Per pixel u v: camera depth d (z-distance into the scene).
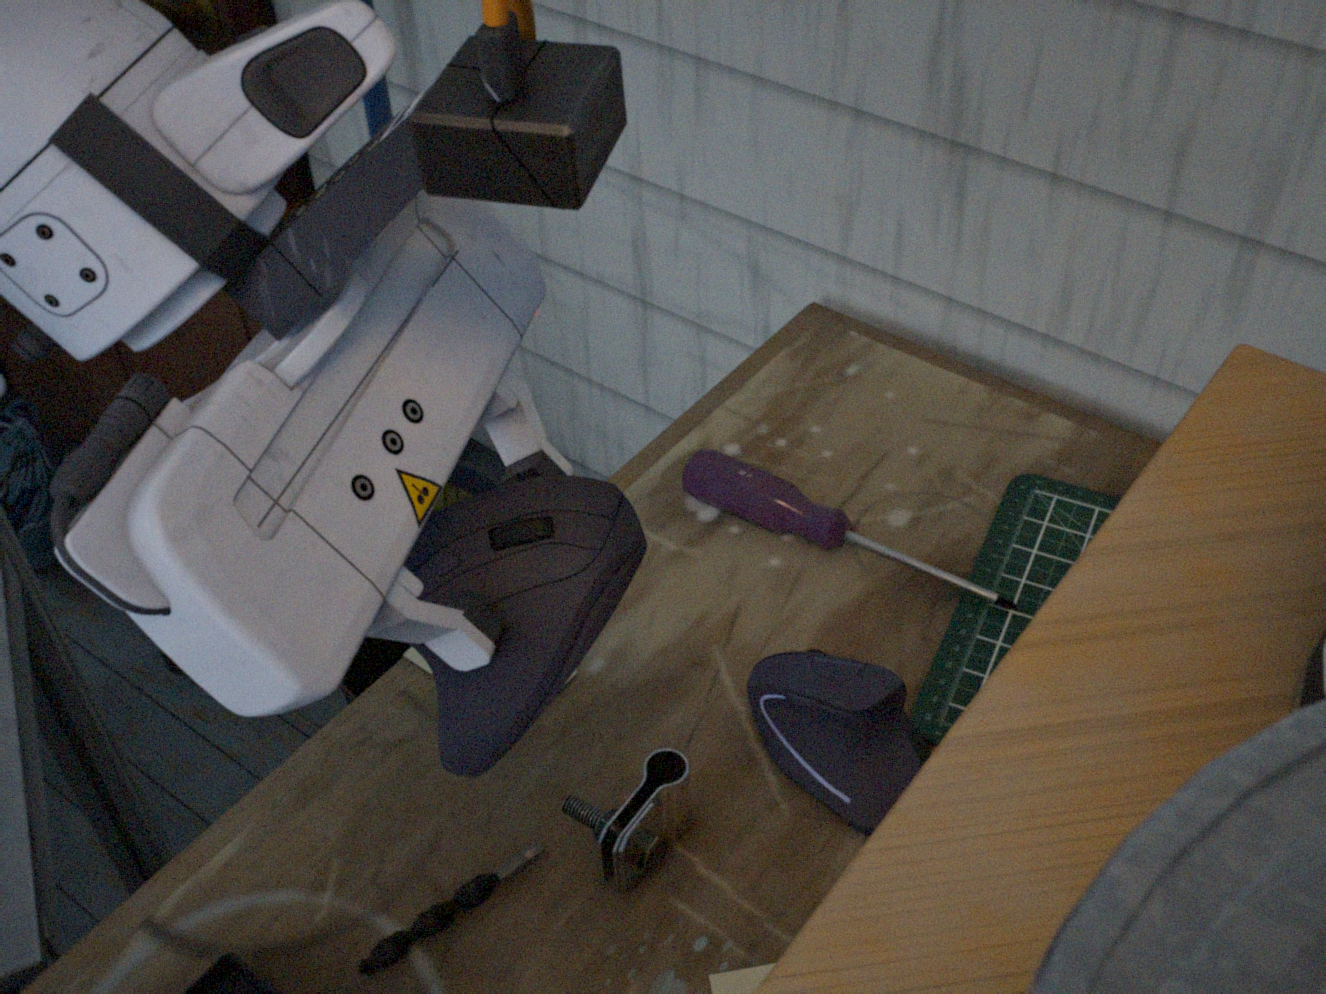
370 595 0.397
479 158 0.330
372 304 0.437
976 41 0.818
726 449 0.871
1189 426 0.301
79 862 1.692
